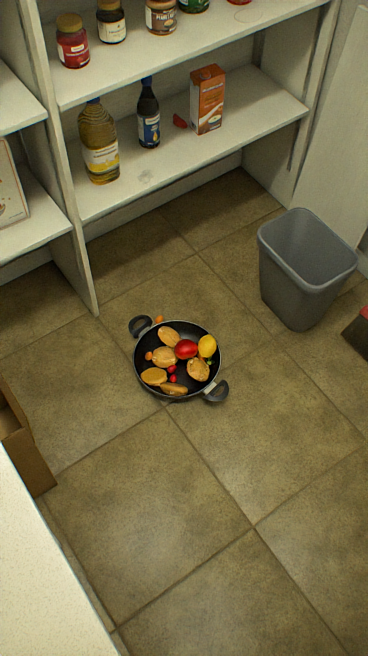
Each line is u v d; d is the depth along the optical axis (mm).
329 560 1634
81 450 1796
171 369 1919
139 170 1766
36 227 1642
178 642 1522
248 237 2255
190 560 1630
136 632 1534
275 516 1696
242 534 1671
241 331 2029
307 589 1593
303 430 1838
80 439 1815
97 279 2141
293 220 1924
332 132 1847
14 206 1595
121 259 2192
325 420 1857
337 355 1983
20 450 1431
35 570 771
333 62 1785
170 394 1843
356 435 1831
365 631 1540
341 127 1809
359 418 1862
